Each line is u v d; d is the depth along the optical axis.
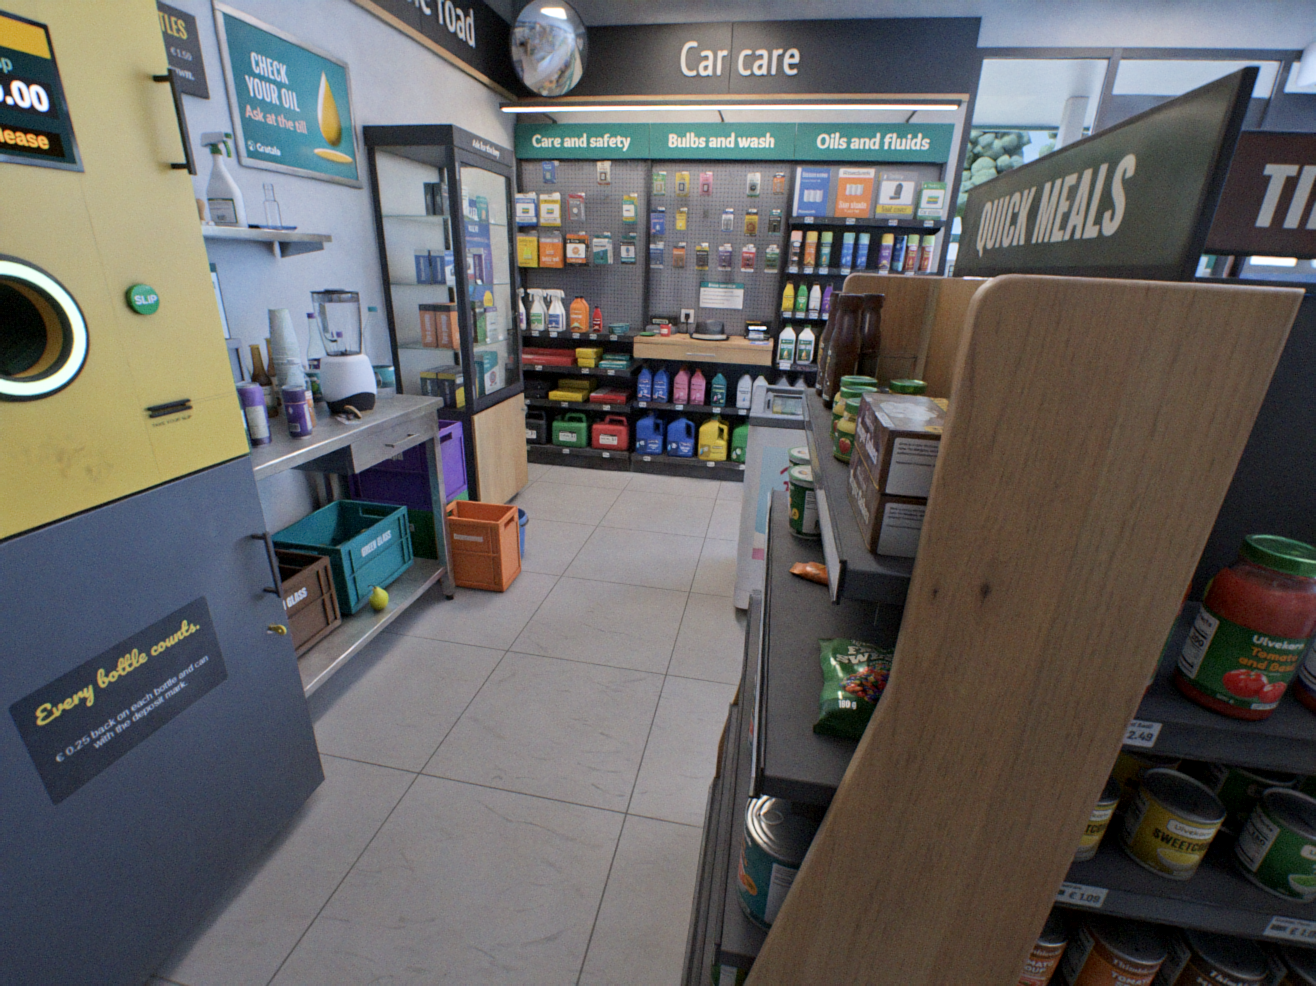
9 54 0.770
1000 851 0.482
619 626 2.397
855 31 3.408
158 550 1.060
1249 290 0.317
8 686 0.851
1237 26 3.088
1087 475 0.367
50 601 0.896
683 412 4.401
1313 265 2.052
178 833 1.150
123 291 0.955
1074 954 0.667
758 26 3.487
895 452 0.432
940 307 0.994
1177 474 0.356
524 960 1.226
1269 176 0.595
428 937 1.260
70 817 0.950
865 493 0.492
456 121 3.230
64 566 0.911
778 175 3.625
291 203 2.204
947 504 0.390
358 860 1.418
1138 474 0.361
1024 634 0.411
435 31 2.922
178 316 1.052
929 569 0.408
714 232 3.925
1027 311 0.341
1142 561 0.379
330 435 1.728
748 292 4.019
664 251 4.026
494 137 3.663
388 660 2.140
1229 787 0.631
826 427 0.843
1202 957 0.617
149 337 1.005
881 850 0.505
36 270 0.826
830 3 3.397
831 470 0.659
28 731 0.881
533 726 1.861
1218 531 0.704
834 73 3.500
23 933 0.893
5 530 0.831
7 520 0.832
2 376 0.802
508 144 3.855
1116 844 0.625
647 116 3.783
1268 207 0.605
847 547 0.474
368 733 1.805
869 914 0.535
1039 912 0.498
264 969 1.186
